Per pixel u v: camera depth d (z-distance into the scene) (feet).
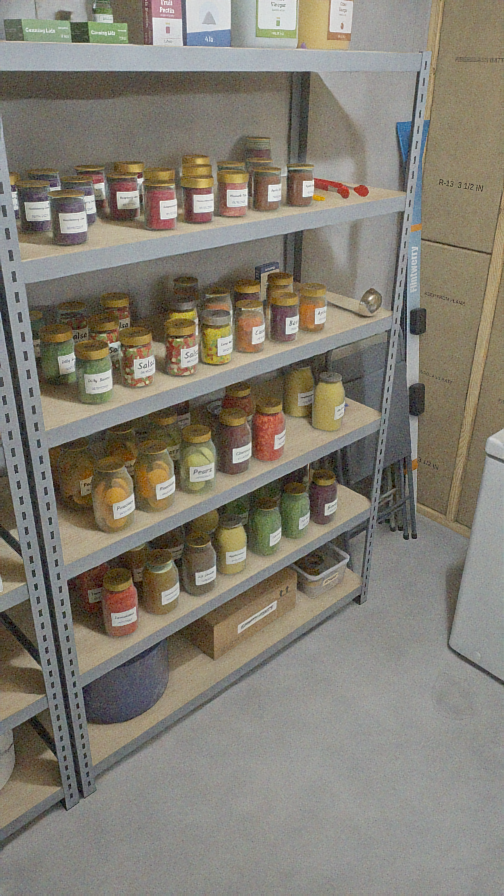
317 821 6.315
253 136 6.976
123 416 5.160
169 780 6.642
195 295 6.512
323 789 6.591
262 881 5.848
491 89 7.850
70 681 5.773
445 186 8.628
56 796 6.188
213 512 7.153
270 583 7.886
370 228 8.715
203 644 7.573
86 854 6.016
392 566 9.495
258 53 4.817
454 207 8.629
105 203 5.574
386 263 9.194
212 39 5.010
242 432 6.304
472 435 9.509
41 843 6.092
